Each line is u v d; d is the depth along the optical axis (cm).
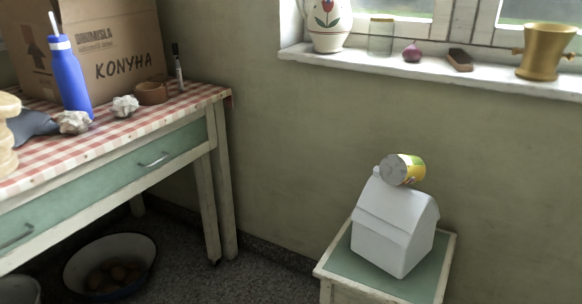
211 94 125.4
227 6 122.2
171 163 119.6
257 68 126.5
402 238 91.0
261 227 160.3
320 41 110.9
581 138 87.9
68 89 99.5
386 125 111.5
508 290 113.9
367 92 110.1
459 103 98.4
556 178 94.2
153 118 107.6
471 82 91.8
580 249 98.4
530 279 108.9
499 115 94.8
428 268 99.1
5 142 78.5
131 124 103.9
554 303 108.2
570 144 89.6
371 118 113.0
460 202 109.9
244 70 129.7
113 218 187.0
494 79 89.7
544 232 101.3
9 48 116.5
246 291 150.6
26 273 155.5
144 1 121.9
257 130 138.2
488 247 111.3
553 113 88.7
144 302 146.1
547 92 84.7
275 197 148.3
